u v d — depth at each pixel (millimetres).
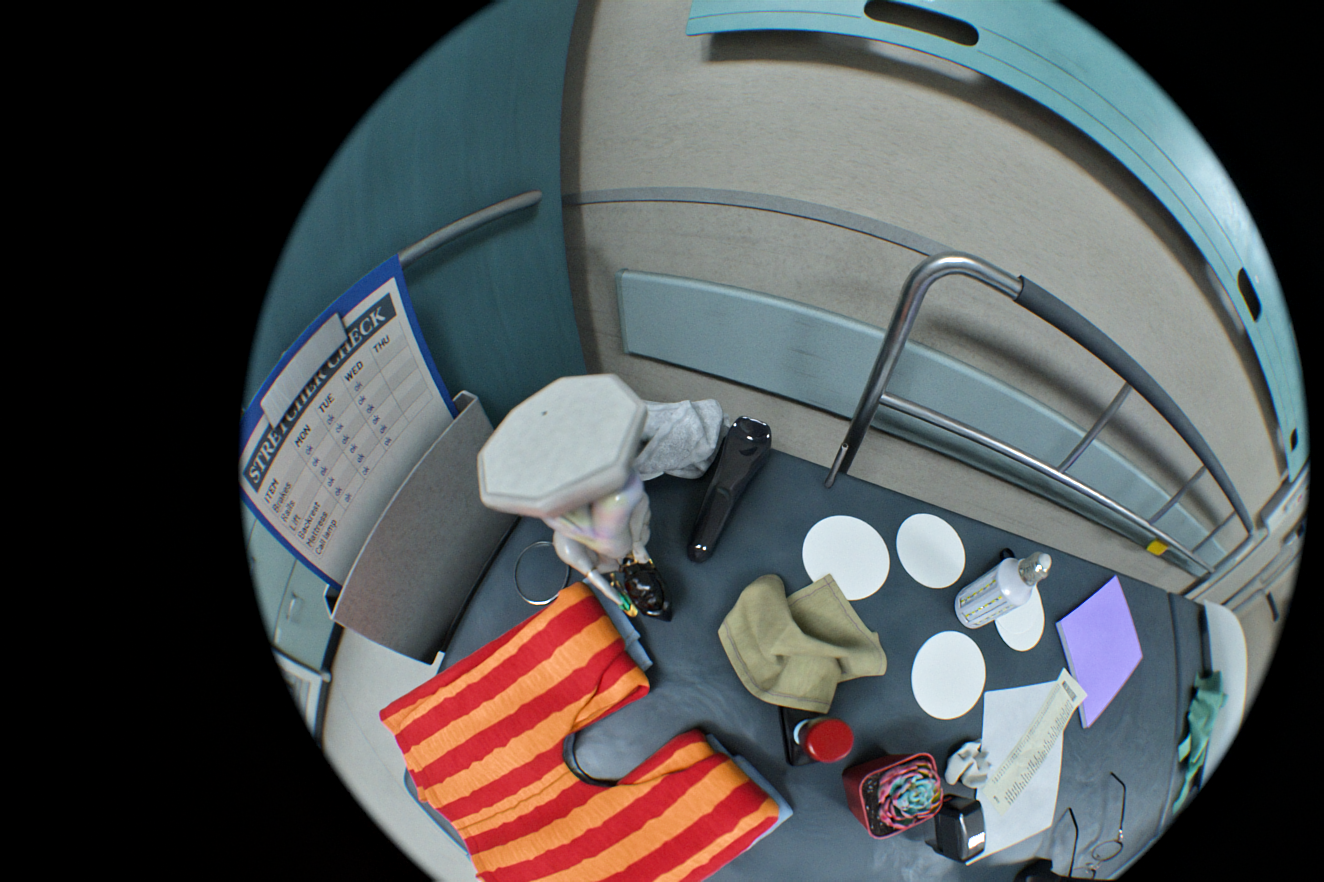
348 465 103
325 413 72
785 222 359
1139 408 313
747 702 236
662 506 344
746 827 131
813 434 609
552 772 147
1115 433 366
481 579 275
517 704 167
